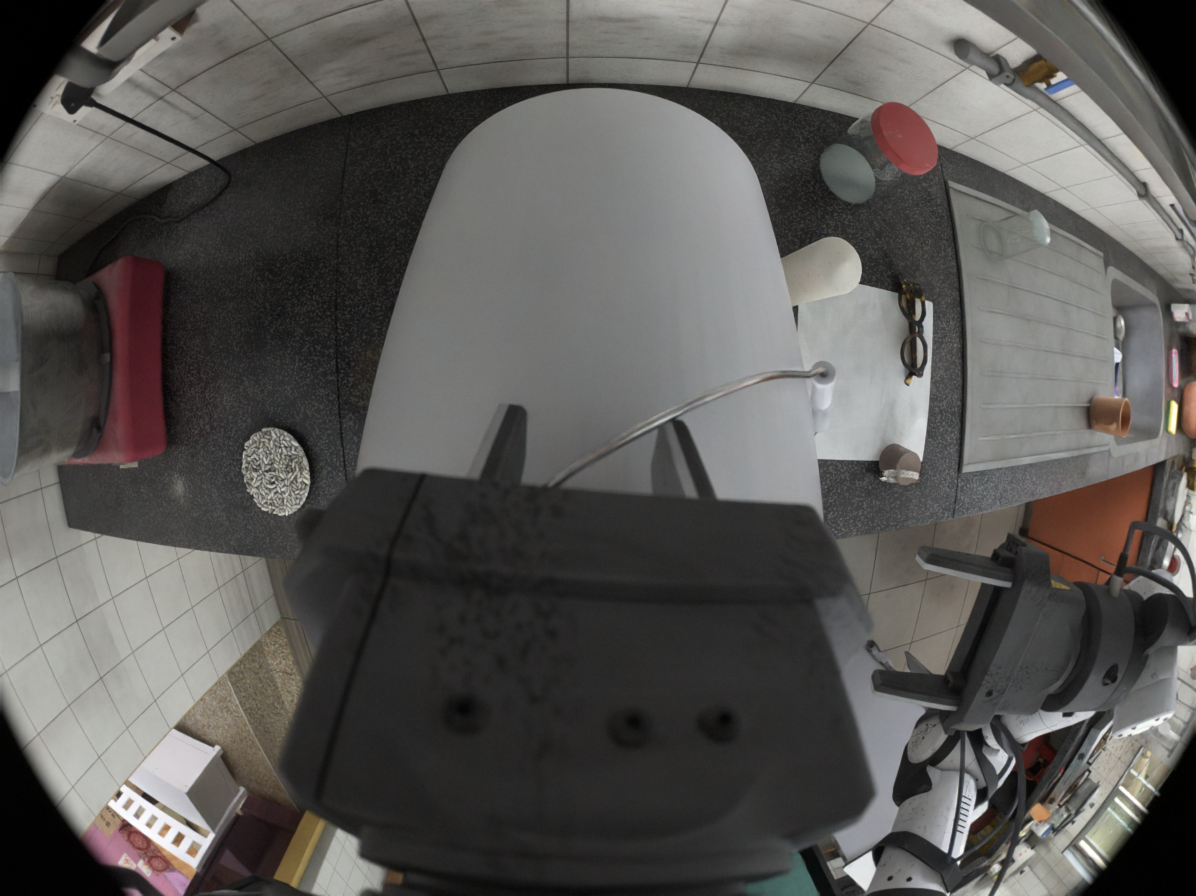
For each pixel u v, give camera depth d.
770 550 0.080
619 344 0.178
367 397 0.519
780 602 0.073
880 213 0.524
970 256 0.537
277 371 0.505
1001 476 0.594
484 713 0.051
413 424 0.185
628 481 0.162
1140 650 0.115
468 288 0.198
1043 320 0.559
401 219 0.492
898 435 0.567
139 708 0.585
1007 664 0.171
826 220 0.522
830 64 0.385
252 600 1.252
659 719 0.054
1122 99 0.065
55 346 0.252
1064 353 0.571
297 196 0.474
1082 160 0.350
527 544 0.076
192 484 0.514
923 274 0.539
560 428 0.167
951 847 0.203
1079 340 0.574
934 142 0.368
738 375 0.191
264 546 0.535
